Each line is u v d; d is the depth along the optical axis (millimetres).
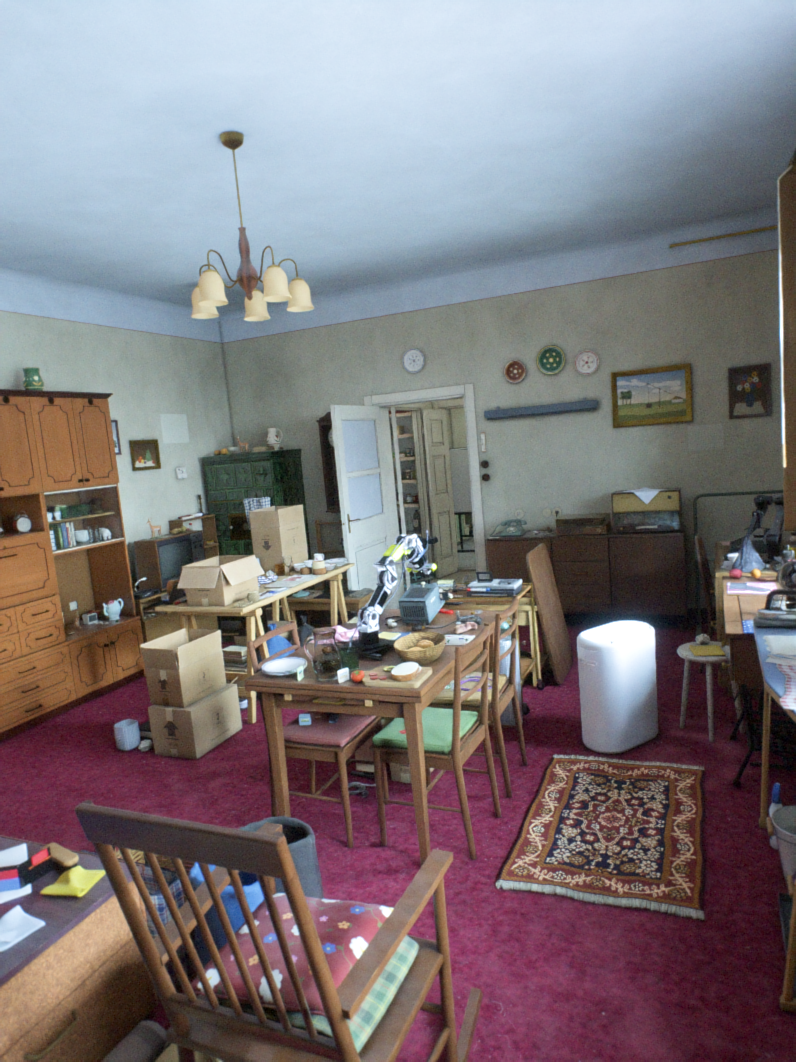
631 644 3617
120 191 3865
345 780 2965
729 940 2282
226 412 7446
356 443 6374
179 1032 1581
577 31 2698
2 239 4473
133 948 2105
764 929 2317
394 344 6654
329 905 1776
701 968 2176
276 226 4693
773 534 4399
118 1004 2047
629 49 2861
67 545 5229
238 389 7414
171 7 2344
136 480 6256
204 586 4401
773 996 2049
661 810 3065
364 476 6501
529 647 5569
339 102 3087
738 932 2313
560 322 6032
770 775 3291
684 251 5580
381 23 2536
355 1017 1539
